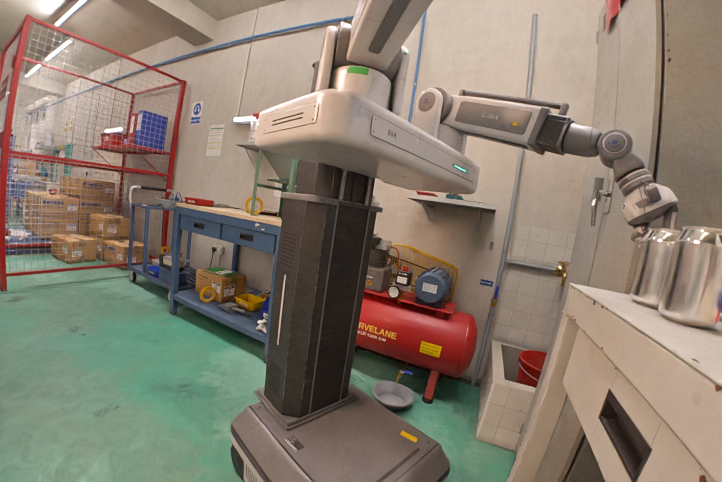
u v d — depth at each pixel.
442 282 1.401
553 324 1.475
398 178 0.768
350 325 0.893
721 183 0.439
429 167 0.624
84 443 0.781
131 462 0.775
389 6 0.381
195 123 2.653
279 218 1.743
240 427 0.810
